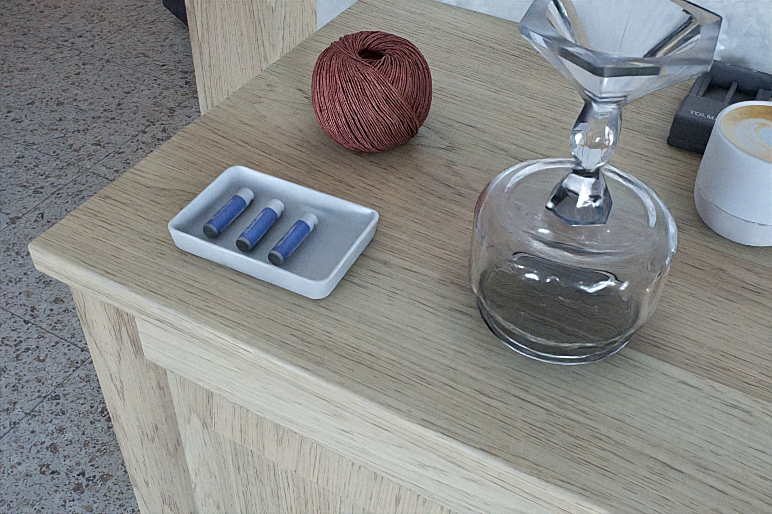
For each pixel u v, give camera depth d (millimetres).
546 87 663
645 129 622
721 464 403
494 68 683
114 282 484
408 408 422
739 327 472
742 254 519
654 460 403
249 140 595
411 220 534
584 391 434
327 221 527
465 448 406
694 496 389
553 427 416
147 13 2470
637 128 622
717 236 531
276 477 554
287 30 1256
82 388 1425
